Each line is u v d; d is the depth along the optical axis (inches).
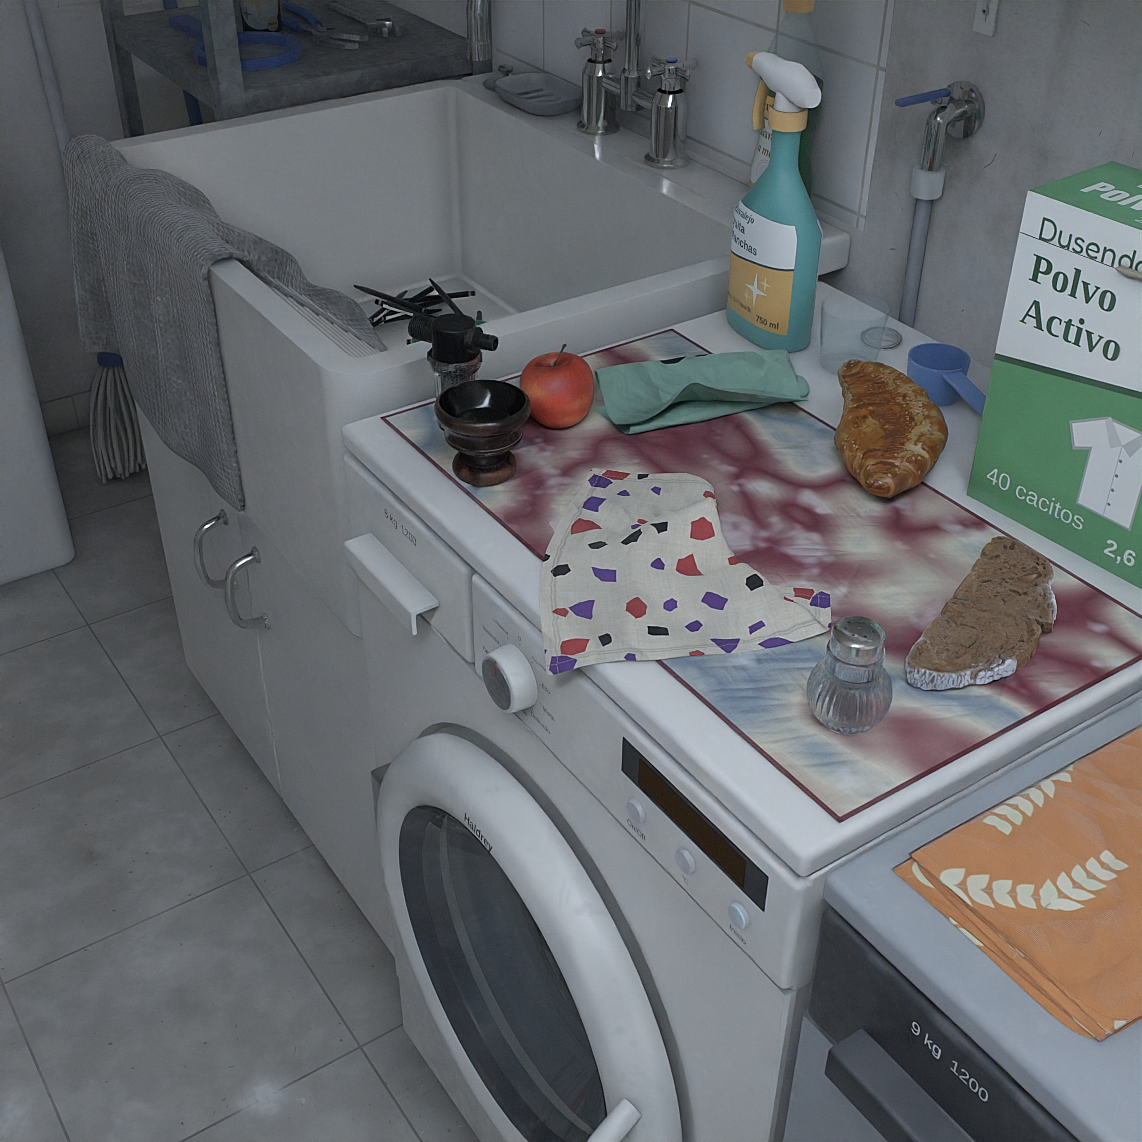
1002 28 49.16
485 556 41.41
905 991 30.20
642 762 36.76
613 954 41.04
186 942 71.73
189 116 100.41
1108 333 38.11
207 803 79.72
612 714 37.43
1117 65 45.91
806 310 51.12
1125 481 39.38
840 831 32.54
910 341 52.92
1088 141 47.75
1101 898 30.61
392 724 53.32
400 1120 63.65
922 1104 30.47
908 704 36.04
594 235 67.54
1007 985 29.04
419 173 75.74
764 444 46.56
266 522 59.80
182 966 70.51
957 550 41.66
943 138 51.25
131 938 71.91
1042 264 38.99
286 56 74.31
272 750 73.57
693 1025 39.81
